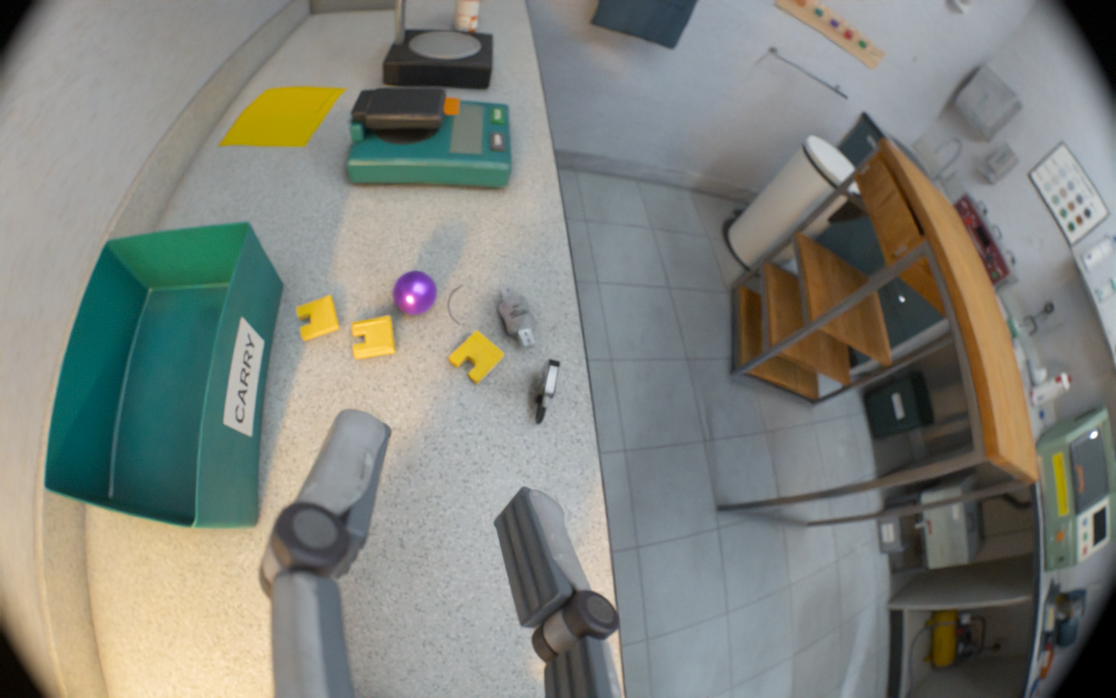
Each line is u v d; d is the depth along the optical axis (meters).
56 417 0.148
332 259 0.377
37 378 0.151
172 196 0.355
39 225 0.140
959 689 0.617
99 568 0.168
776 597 1.132
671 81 1.369
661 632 1.017
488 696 0.240
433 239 0.416
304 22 0.603
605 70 1.323
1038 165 0.722
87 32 0.110
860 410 1.625
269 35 0.489
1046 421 0.785
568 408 0.370
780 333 1.321
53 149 0.133
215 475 0.202
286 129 0.442
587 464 0.351
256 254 0.280
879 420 1.541
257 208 0.380
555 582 0.071
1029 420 0.490
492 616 0.274
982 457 0.407
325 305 0.344
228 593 0.219
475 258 0.417
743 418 1.427
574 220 1.647
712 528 1.209
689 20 1.042
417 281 0.342
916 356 1.003
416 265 0.397
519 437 0.348
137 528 0.207
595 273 1.547
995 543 0.939
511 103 0.562
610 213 1.719
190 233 0.252
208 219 0.357
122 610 0.161
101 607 0.149
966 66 0.896
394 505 0.297
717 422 1.392
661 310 1.548
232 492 0.222
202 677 0.169
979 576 0.874
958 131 1.173
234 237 0.274
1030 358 0.913
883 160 0.879
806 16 0.979
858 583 1.212
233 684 0.179
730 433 1.385
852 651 1.057
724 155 1.761
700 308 1.606
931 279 0.755
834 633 1.090
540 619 0.070
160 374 0.272
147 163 0.291
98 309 0.212
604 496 0.341
